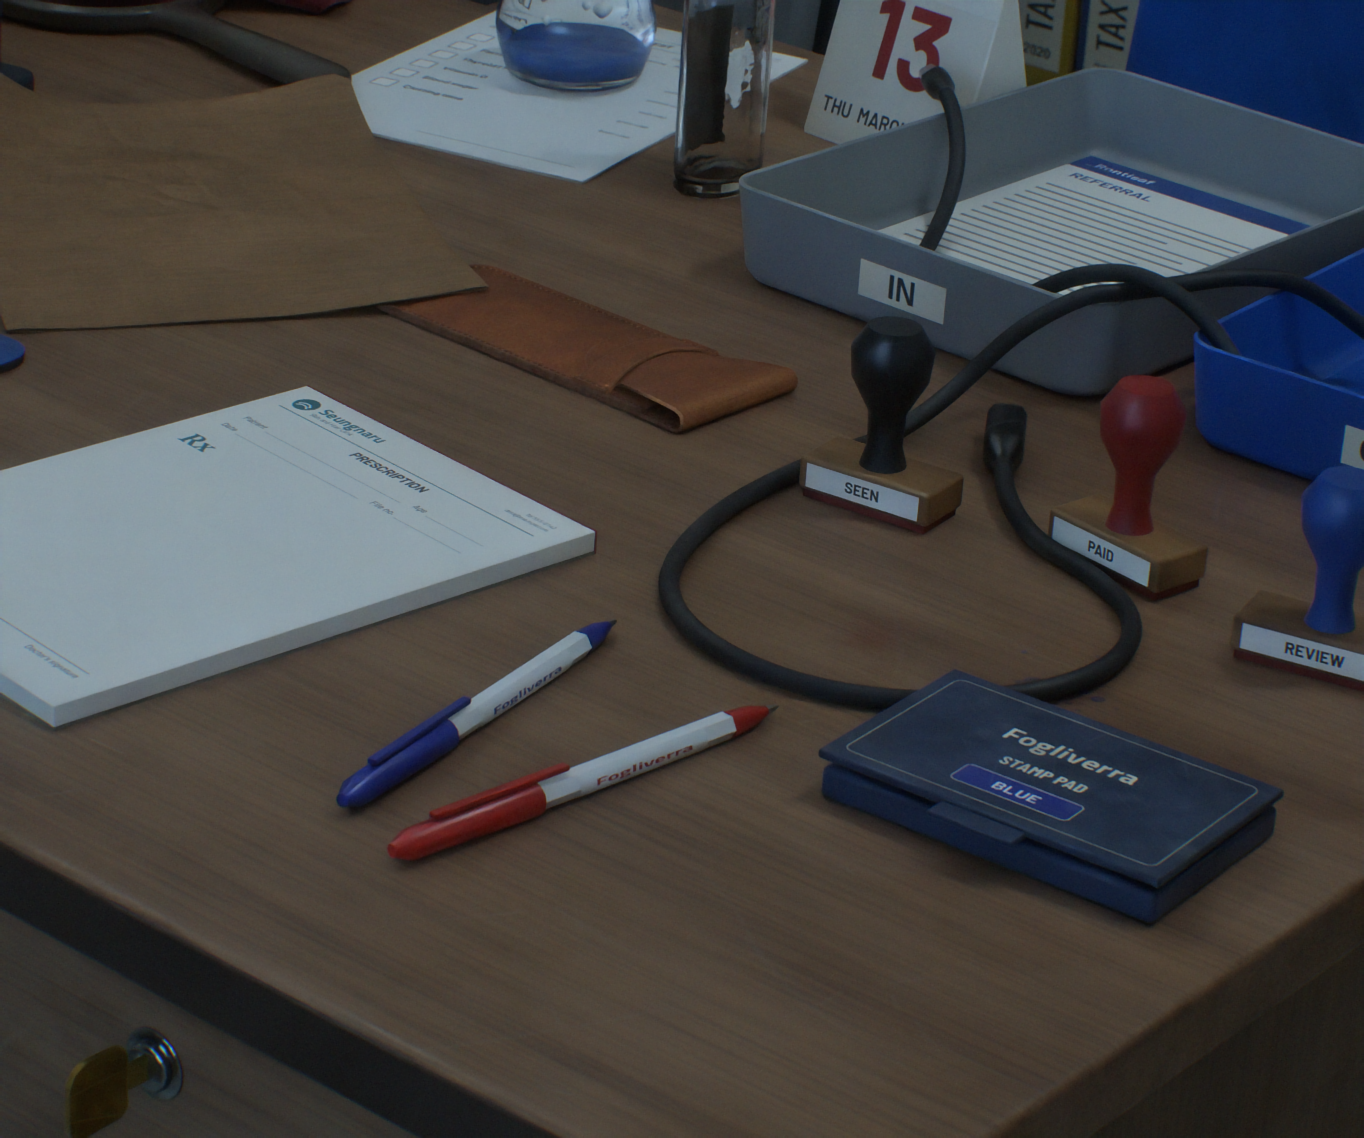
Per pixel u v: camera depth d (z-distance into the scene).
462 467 1.280
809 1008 0.995
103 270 1.441
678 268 1.490
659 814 1.086
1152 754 1.107
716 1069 0.965
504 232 1.514
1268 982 1.048
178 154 1.569
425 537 1.227
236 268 1.452
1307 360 1.425
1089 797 1.080
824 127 1.646
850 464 1.287
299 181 1.549
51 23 1.712
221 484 1.253
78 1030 1.086
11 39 1.701
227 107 1.625
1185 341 1.424
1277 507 1.317
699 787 1.103
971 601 1.231
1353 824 1.109
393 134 1.609
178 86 1.655
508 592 1.213
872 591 1.232
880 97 1.627
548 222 1.528
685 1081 0.959
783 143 1.638
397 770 1.083
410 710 1.134
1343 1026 1.151
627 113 1.656
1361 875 1.081
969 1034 0.989
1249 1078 1.108
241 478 1.259
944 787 1.079
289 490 1.253
